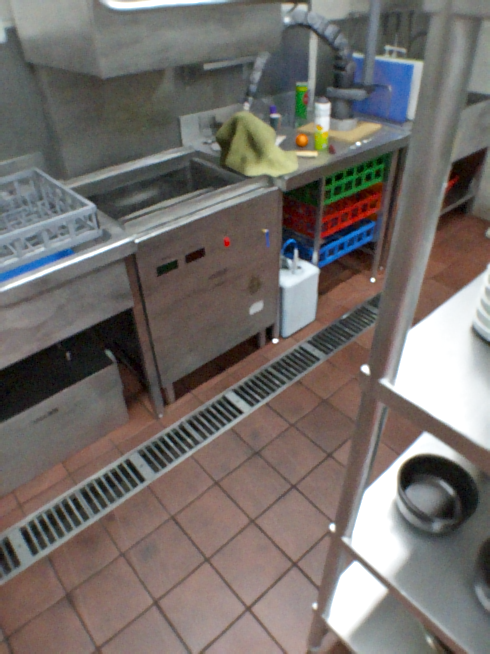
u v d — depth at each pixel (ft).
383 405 1.843
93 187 5.884
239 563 4.686
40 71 5.005
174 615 4.298
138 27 3.651
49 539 5.289
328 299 8.356
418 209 1.305
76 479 5.529
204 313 5.889
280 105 7.847
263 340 7.276
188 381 6.814
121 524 5.060
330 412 6.256
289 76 7.761
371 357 1.735
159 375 5.896
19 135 5.395
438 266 9.161
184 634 4.164
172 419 6.247
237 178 6.058
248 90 6.386
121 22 3.544
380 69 7.455
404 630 3.285
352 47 8.428
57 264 4.153
